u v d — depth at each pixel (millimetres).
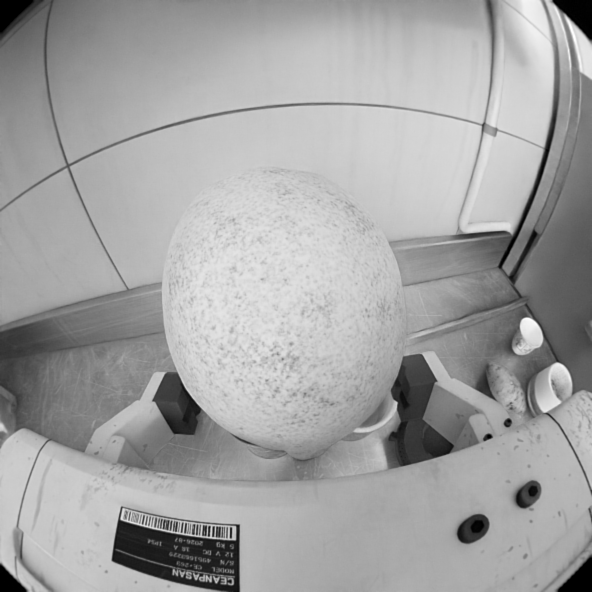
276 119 269
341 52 211
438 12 148
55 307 383
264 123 270
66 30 78
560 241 338
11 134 143
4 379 366
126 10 104
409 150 325
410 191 380
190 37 167
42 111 153
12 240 254
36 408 342
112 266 363
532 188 402
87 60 136
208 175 305
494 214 447
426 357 86
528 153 331
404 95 259
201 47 181
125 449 61
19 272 300
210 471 317
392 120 287
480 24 143
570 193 275
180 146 266
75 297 383
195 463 323
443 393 73
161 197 309
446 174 362
